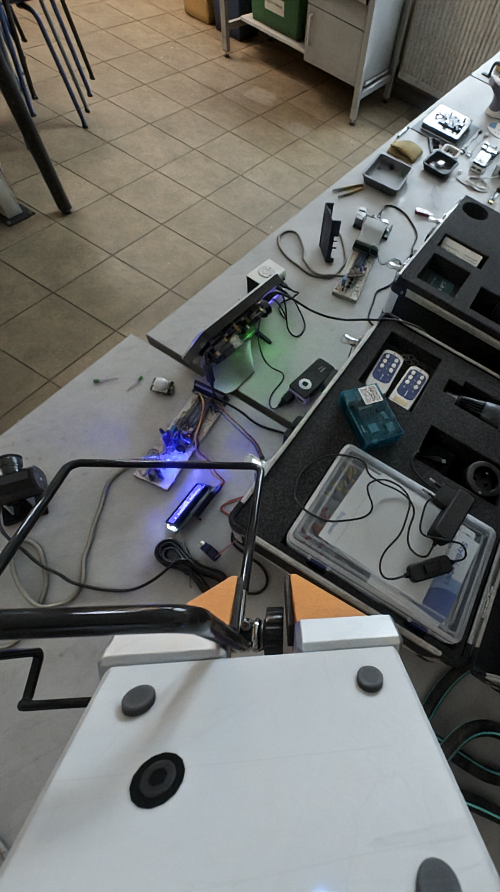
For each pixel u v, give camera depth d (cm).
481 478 53.4
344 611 11.5
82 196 177.4
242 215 194.3
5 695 39.6
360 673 8.0
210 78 247.9
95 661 42.3
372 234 80.7
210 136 219.3
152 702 7.0
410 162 104.1
